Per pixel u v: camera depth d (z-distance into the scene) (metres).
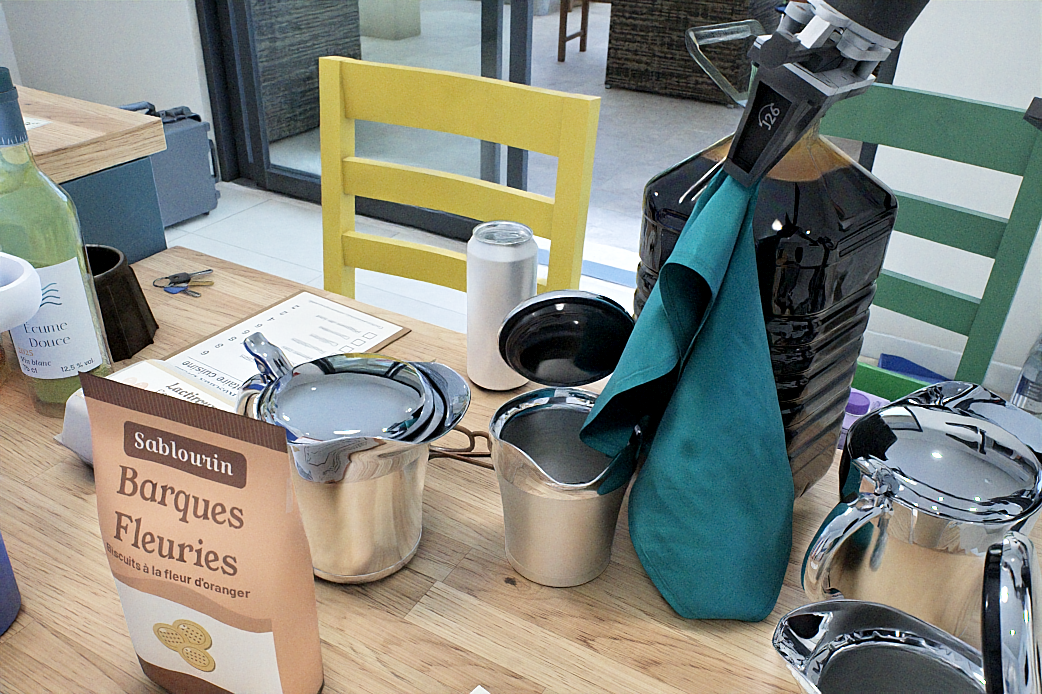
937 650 0.462
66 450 0.752
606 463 0.650
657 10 4.662
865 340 2.413
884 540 0.542
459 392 0.594
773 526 0.587
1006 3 1.935
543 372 0.612
